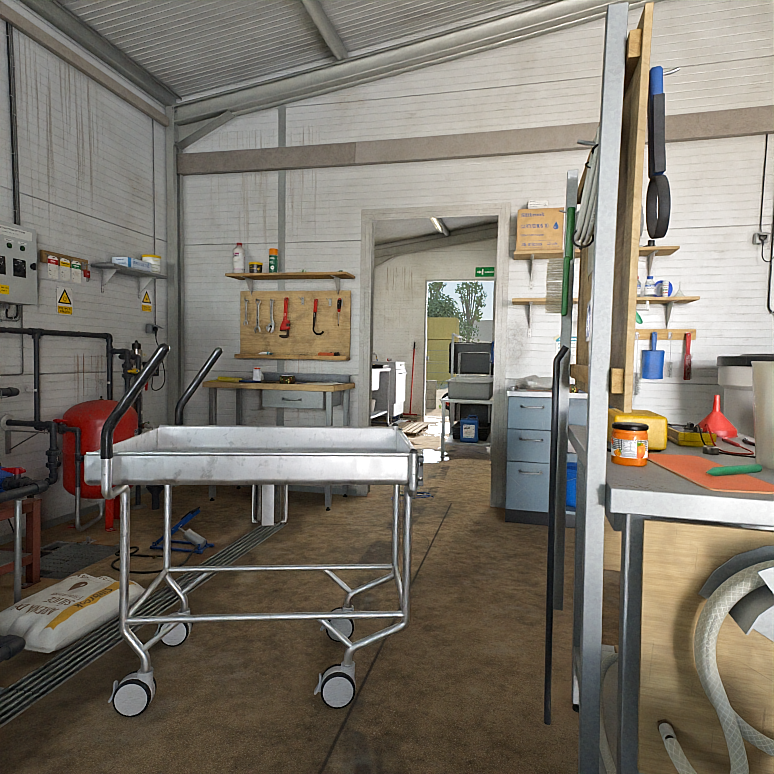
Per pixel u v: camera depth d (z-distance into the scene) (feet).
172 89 14.205
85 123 11.761
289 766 4.827
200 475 5.157
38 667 6.299
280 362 14.272
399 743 5.121
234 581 8.608
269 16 11.925
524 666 6.416
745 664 2.805
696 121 11.656
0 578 8.690
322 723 5.371
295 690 5.877
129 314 13.127
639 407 12.314
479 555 9.915
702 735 2.866
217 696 5.767
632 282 2.899
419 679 6.109
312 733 5.233
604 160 2.983
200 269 14.697
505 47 12.668
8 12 9.929
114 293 12.641
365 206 13.578
